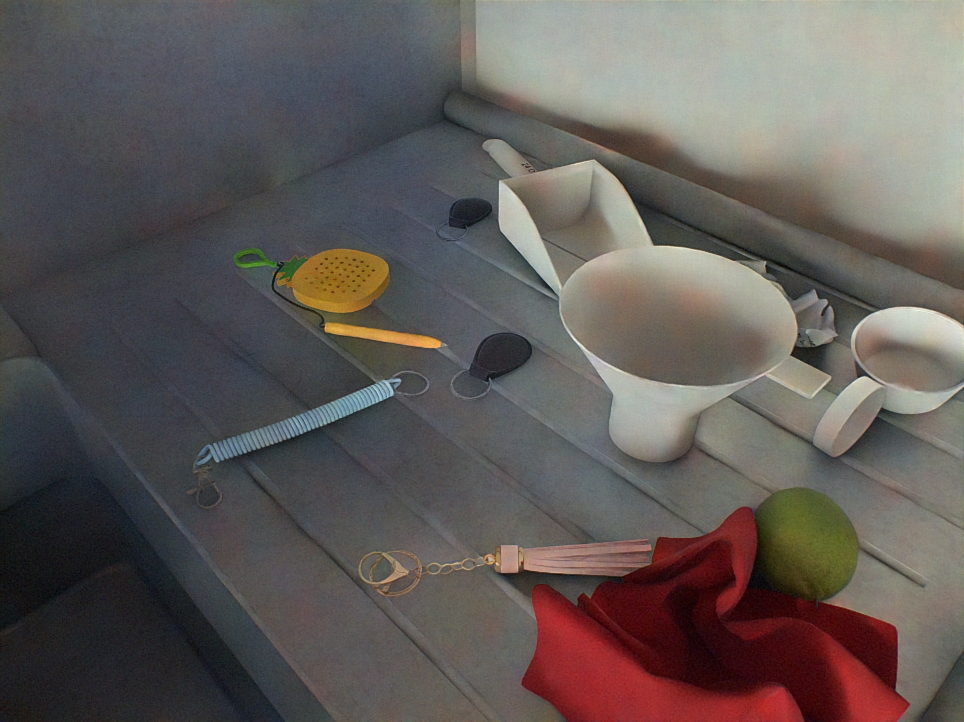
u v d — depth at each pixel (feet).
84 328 2.123
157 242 2.457
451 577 1.508
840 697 1.200
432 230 2.493
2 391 1.961
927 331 1.786
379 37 2.731
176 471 1.724
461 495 1.662
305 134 2.708
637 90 2.665
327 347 2.048
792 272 2.274
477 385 1.928
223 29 2.324
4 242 2.175
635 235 2.261
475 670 1.363
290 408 1.873
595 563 1.486
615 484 1.681
